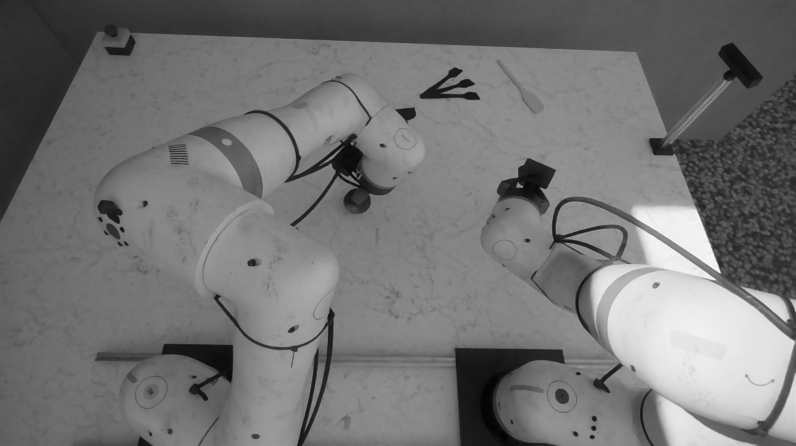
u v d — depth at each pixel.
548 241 0.776
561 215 1.167
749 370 0.323
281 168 0.582
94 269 1.040
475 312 1.027
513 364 0.947
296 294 0.405
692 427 0.567
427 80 1.392
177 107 1.295
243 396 0.514
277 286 0.403
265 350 0.446
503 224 0.776
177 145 0.484
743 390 0.326
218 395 0.678
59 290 1.011
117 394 0.909
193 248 0.411
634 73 1.448
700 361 0.334
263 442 0.556
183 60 1.391
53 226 1.090
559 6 1.641
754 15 1.688
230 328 0.985
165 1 1.600
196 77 1.357
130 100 1.301
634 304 0.416
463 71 1.419
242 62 1.397
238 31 1.721
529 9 1.651
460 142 1.275
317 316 0.440
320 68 1.399
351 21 1.687
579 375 0.713
